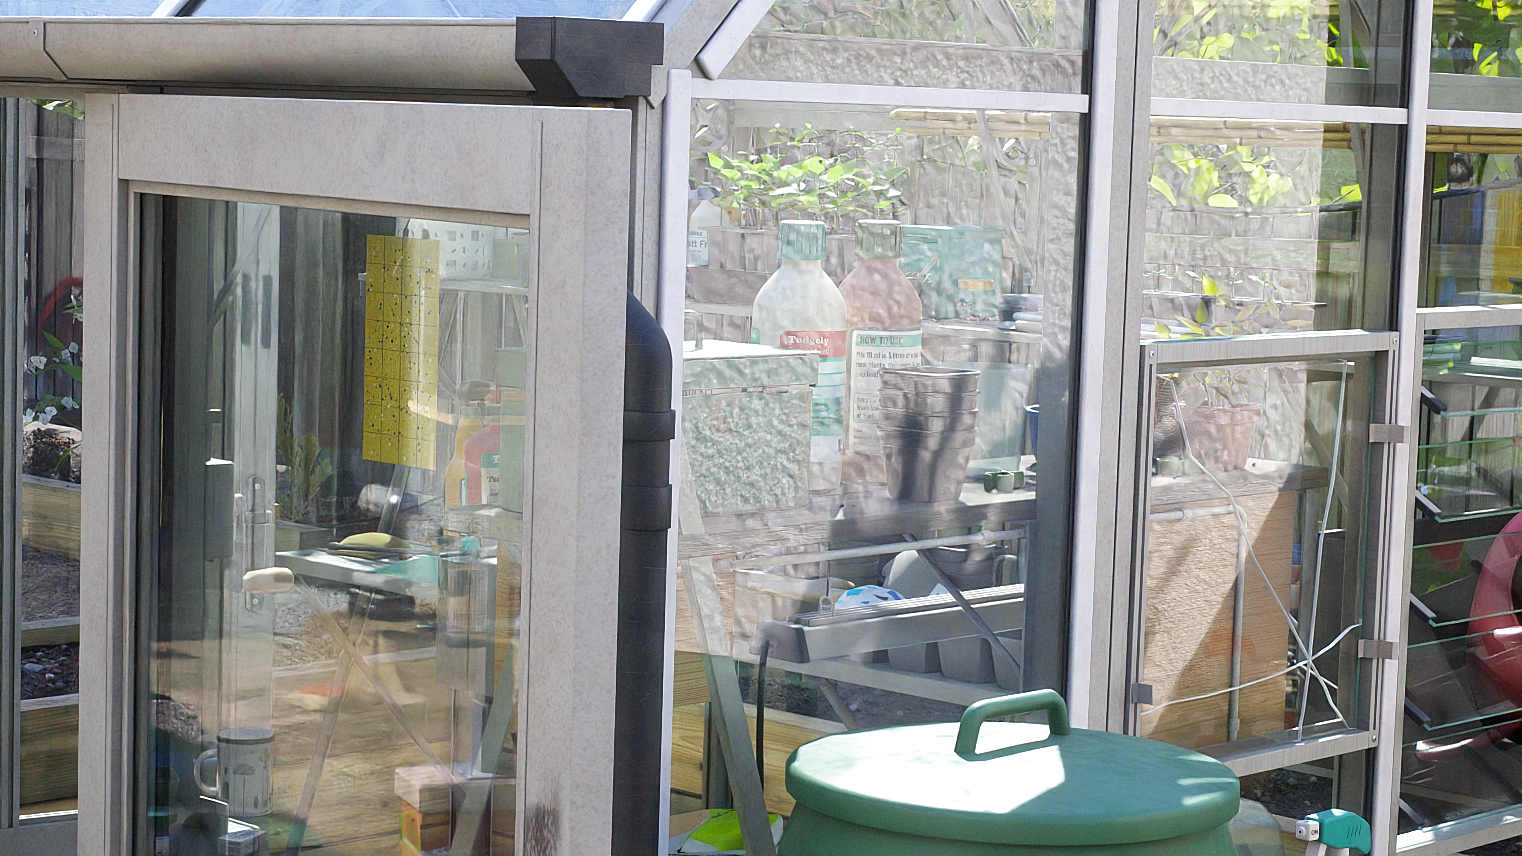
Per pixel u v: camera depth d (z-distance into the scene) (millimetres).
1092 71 2792
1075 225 2824
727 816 5229
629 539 2342
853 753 2425
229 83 2746
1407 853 3289
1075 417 2820
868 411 2907
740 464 2670
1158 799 2323
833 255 4827
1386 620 3213
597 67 2339
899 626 3021
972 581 4687
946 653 4412
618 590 2355
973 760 2372
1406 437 3167
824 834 2366
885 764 2382
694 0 2420
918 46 2679
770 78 2563
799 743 6586
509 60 2352
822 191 4950
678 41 2411
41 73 2809
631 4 7844
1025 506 2859
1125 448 2869
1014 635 4404
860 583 4778
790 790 2412
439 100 2555
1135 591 2893
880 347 2901
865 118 5074
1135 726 2912
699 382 2628
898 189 4884
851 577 4775
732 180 5022
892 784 2336
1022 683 2878
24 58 2804
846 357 2911
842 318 2841
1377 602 3192
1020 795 2306
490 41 2361
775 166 4926
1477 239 6386
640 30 2368
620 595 2353
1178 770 2405
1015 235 4811
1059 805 2291
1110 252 2826
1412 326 3195
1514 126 3316
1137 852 2305
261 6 2902
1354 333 3127
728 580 2903
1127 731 2907
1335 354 3124
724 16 2445
